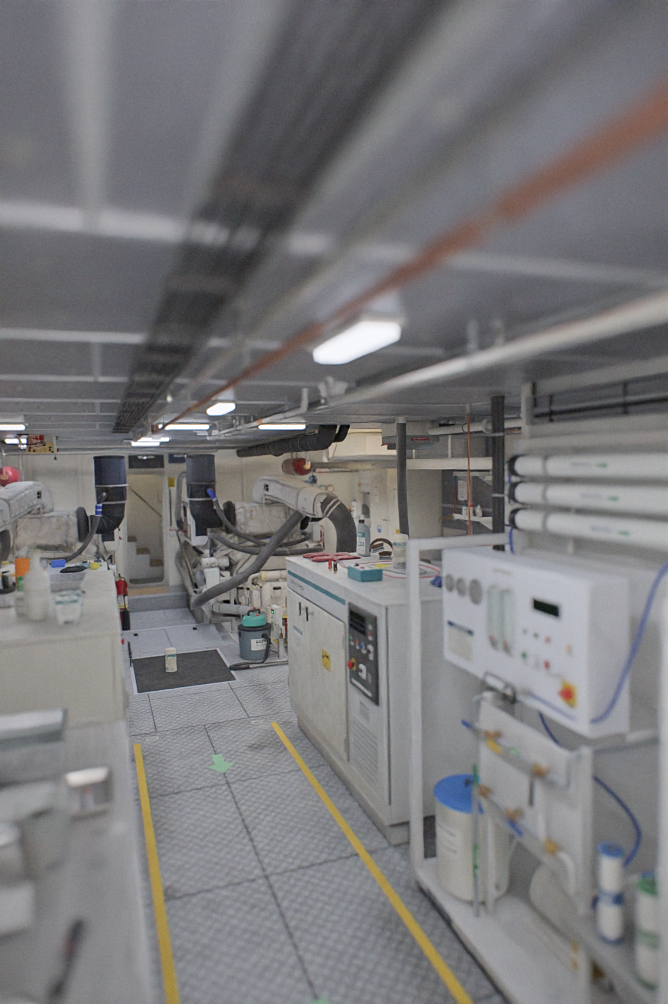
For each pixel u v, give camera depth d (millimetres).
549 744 2034
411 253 1012
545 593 2068
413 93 539
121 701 2578
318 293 1255
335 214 859
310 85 536
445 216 874
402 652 2989
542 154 702
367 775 3194
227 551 7575
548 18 485
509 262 1072
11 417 4036
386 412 4292
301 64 532
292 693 4381
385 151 688
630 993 1630
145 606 9165
